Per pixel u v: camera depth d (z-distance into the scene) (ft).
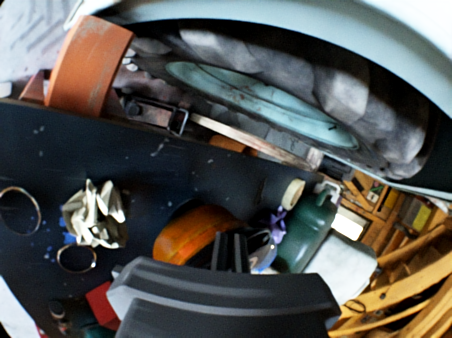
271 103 3.180
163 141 0.544
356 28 0.166
